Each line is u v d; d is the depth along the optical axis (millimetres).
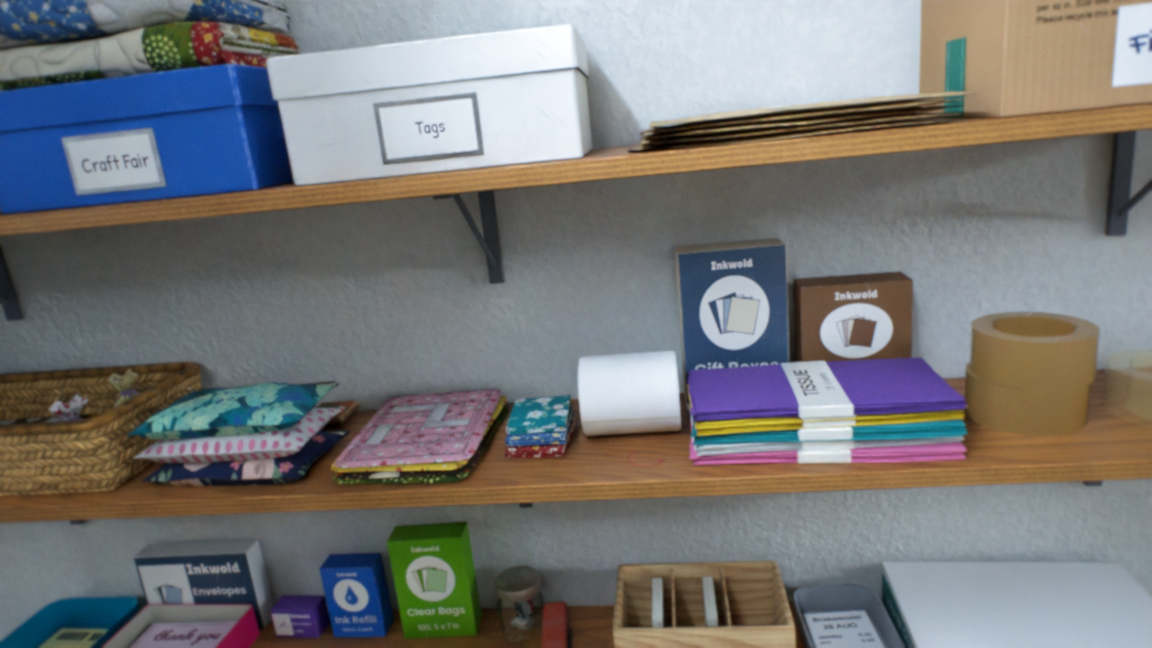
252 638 1022
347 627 1011
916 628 838
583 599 1033
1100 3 579
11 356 1022
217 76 671
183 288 967
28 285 989
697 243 882
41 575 1120
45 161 714
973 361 768
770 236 871
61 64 699
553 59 641
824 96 823
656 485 715
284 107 671
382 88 661
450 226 907
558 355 939
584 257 901
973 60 653
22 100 696
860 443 713
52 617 1092
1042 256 846
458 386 965
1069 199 826
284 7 820
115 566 1102
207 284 962
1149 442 690
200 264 955
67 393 994
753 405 717
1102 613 831
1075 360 702
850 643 897
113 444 809
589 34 831
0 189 727
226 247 945
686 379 862
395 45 647
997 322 781
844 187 847
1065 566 917
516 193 888
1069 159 815
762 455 724
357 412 979
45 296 991
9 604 1142
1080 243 838
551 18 830
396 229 916
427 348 955
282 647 1010
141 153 700
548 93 652
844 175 844
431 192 660
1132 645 781
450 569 968
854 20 799
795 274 880
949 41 701
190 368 942
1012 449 704
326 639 1017
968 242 850
